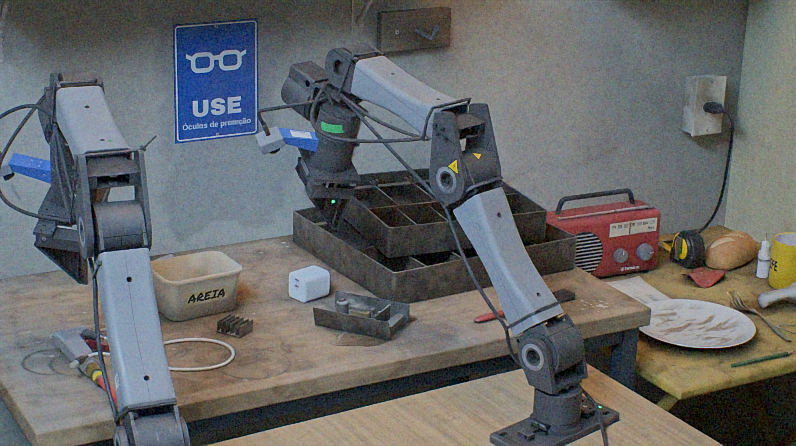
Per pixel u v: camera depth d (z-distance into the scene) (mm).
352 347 2120
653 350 2437
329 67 2098
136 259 1713
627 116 2868
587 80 2792
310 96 2146
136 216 1723
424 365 2110
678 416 3196
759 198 2981
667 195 2983
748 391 3091
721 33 2921
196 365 2046
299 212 2519
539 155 2791
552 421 1940
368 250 2362
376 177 2564
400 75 2050
